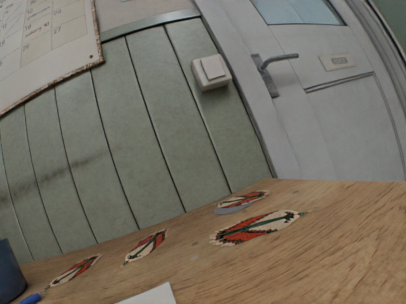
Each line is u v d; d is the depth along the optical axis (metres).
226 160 0.390
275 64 0.528
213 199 0.377
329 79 0.563
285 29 0.560
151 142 0.372
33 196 0.315
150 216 0.355
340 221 0.112
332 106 0.563
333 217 0.123
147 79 0.385
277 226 0.153
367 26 0.654
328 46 0.589
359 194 0.131
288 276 0.087
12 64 0.322
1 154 0.308
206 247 0.171
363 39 0.657
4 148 0.311
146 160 0.367
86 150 0.349
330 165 0.519
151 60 0.391
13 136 0.319
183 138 0.382
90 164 0.347
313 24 0.601
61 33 0.354
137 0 0.408
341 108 0.570
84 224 0.330
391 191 0.104
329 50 0.587
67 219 0.325
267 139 0.392
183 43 0.407
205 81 0.366
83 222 0.330
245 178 0.392
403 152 0.614
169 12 0.407
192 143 0.384
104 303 0.110
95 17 0.373
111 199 0.346
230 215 0.243
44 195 0.321
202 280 0.116
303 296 0.067
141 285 0.130
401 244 0.057
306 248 0.105
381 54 0.658
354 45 0.630
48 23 0.350
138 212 0.352
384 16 0.557
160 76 0.390
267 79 0.512
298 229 0.134
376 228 0.081
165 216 0.360
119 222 0.343
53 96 0.346
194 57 0.407
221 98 0.404
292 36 0.560
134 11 0.402
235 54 0.406
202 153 0.385
